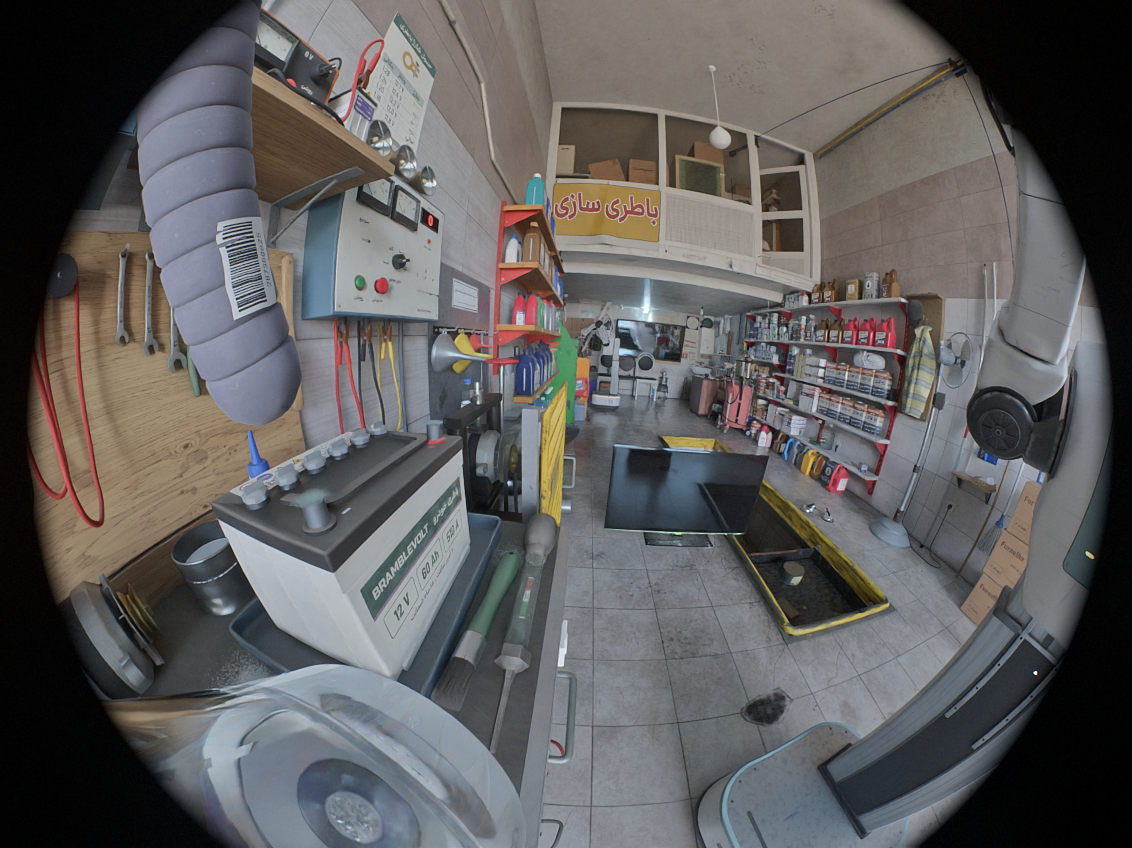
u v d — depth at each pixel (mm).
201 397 233
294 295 399
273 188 236
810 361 2878
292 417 430
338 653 185
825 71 884
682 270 3323
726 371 5704
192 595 167
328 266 397
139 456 132
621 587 1379
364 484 211
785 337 3373
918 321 1385
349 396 616
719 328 6016
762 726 610
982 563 723
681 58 1398
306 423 483
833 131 1613
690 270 3262
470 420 572
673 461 1638
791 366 3260
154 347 141
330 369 540
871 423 2008
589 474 2676
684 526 1752
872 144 1253
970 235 687
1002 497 668
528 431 462
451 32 445
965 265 830
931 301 1233
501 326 1677
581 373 4416
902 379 1697
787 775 312
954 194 671
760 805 262
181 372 194
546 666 240
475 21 508
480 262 1354
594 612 1220
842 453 2524
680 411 5570
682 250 2828
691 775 500
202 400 236
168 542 163
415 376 926
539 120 1927
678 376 6802
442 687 188
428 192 670
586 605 1261
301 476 221
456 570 345
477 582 328
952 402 1174
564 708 769
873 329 1916
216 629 152
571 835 344
